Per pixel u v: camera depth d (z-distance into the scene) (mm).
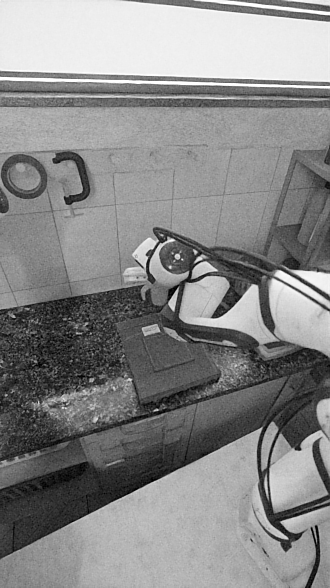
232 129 1003
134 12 773
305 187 1267
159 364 994
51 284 1171
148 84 873
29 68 778
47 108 799
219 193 1150
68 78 813
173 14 801
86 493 1396
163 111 898
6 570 722
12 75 772
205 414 1176
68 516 1467
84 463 1391
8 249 1020
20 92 782
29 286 1144
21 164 787
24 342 1066
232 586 733
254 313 474
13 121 794
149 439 1160
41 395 934
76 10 736
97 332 1123
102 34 781
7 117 784
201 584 731
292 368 1078
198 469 910
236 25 863
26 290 1152
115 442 1096
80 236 1077
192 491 867
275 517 513
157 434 1161
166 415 1025
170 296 1286
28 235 1011
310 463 511
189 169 1045
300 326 411
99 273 1213
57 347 1062
